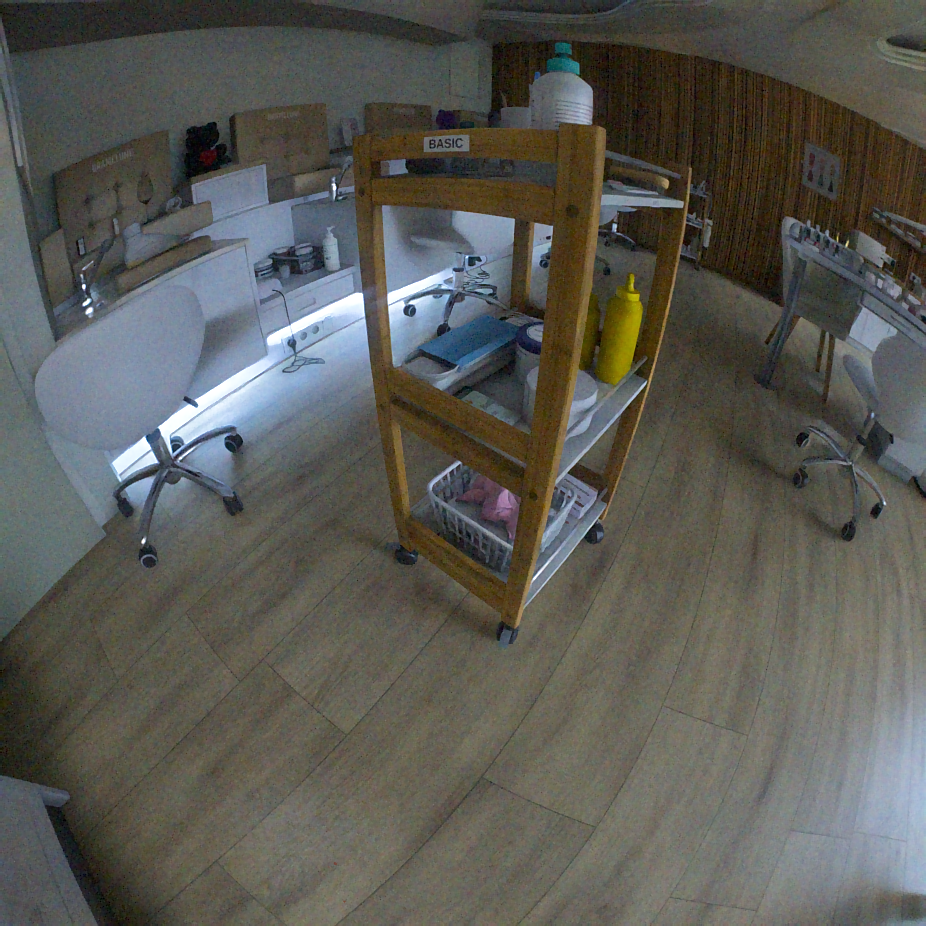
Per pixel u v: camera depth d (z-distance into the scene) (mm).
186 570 859
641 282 2604
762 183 2428
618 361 631
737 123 2144
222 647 721
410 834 469
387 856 426
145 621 725
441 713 667
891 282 761
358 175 402
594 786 536
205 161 1430
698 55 1809
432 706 677
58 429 504
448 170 405
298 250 1628
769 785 435
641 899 309
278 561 911
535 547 557
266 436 1263
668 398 1462
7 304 413
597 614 826
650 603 838
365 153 374
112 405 566
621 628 796
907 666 492
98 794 323
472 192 329
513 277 759
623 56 2265
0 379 435
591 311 621
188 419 1327
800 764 443
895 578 741
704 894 276
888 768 302
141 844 281
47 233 891
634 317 577
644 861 383
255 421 1324
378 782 549
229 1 670
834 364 1981
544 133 251
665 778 523
